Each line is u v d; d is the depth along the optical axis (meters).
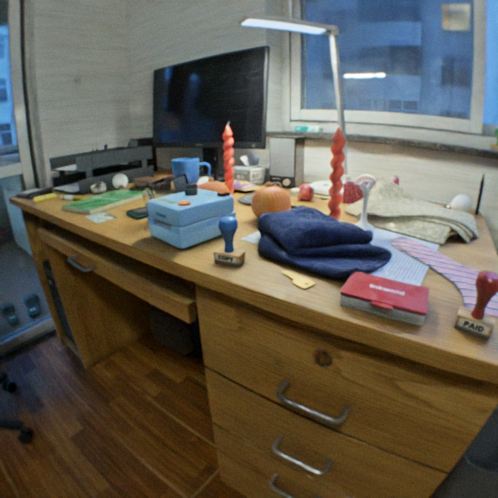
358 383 0.349
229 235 0.421
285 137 0.862
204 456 0.848
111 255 0.723
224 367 0.501
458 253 0.459
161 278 0.613
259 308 0.406
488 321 0.256
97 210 0.720
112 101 1.386
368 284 0.341
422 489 0.334
